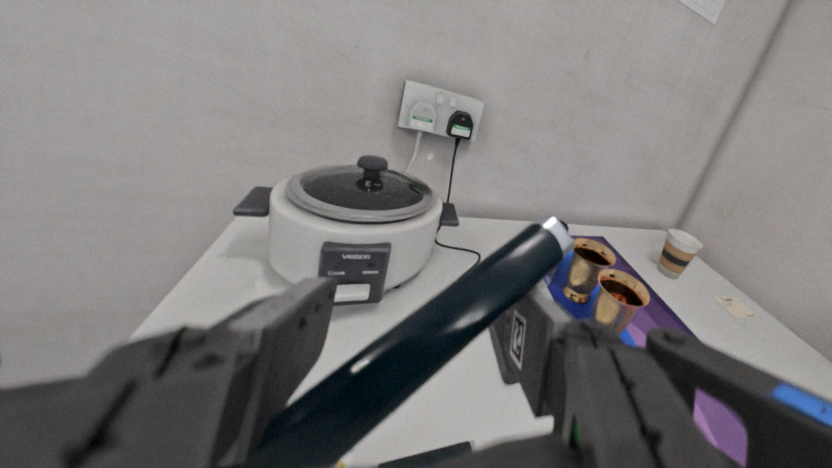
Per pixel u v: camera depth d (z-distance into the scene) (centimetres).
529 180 79.7
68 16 39.0
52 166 43.5
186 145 48.6
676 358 6.2
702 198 110.9
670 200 109.3
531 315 8.3
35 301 48.5
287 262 37.0
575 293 57.3
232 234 46.0
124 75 42.9
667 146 97.0
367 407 6.2
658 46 79.9
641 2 72.7
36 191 43.8
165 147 47.7
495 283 8.0
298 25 48.6
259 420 5.2
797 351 66.9
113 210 48.1
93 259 49.4
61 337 51.7
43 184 43.8
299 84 51.6
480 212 77.2
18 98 39.9
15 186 42.8
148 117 45.6
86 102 42.5
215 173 51.6
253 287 39.3
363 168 41.9
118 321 54.2
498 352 40.8
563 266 67.5
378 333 39.1
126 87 43.5
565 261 69.6
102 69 41.9
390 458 28.3
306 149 55.8
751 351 61.5
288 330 5.8
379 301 40.4
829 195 79.8
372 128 59.0
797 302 82.6
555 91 72.5
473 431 32.5
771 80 96.1
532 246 8.7
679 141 98.5
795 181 86.8
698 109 96.2
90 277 50.2
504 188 77.4
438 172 68.3
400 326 6.9
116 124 44.5
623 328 48.8
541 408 7.0
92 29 40.2
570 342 6.0
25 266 46.4
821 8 87.1
